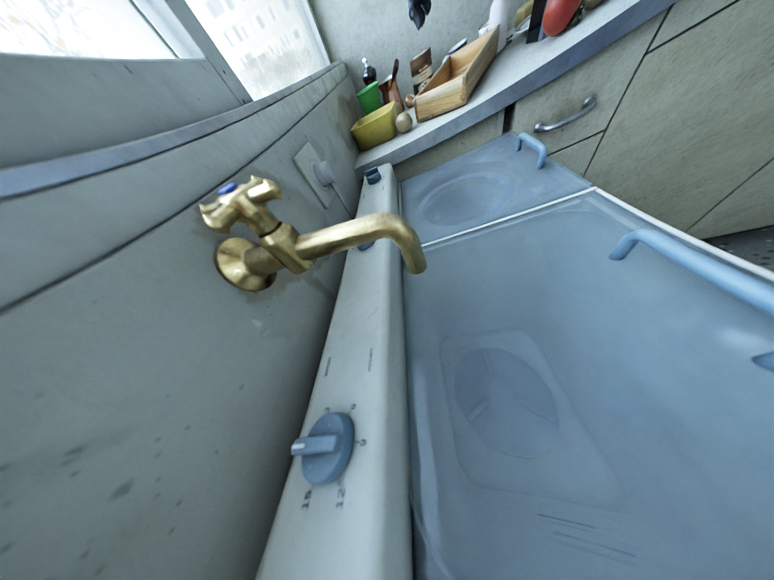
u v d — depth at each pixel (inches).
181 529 5.64
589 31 17.77
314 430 6.28
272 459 7.64
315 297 11.45
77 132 6.04
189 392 5.94
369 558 4.93
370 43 30.24
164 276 5.99
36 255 4.91
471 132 21.94
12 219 4.86
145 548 5.21
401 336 10.32
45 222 5.09
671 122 22.59
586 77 19.47
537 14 21.64
